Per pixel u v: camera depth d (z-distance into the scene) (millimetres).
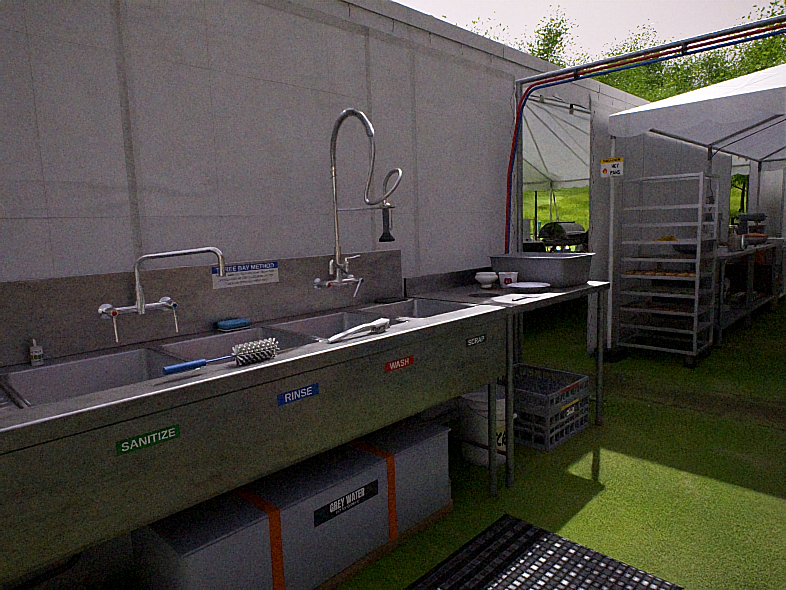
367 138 2721
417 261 3051
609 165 4571
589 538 2127
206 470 1391
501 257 3187
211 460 1399
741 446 2906
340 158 2601
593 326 4832
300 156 2429
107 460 1214
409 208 2974
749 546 2042
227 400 1421
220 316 2084
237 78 2191
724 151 7069
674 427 3210
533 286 2955
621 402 3675
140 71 1915
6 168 1651
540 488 2536
